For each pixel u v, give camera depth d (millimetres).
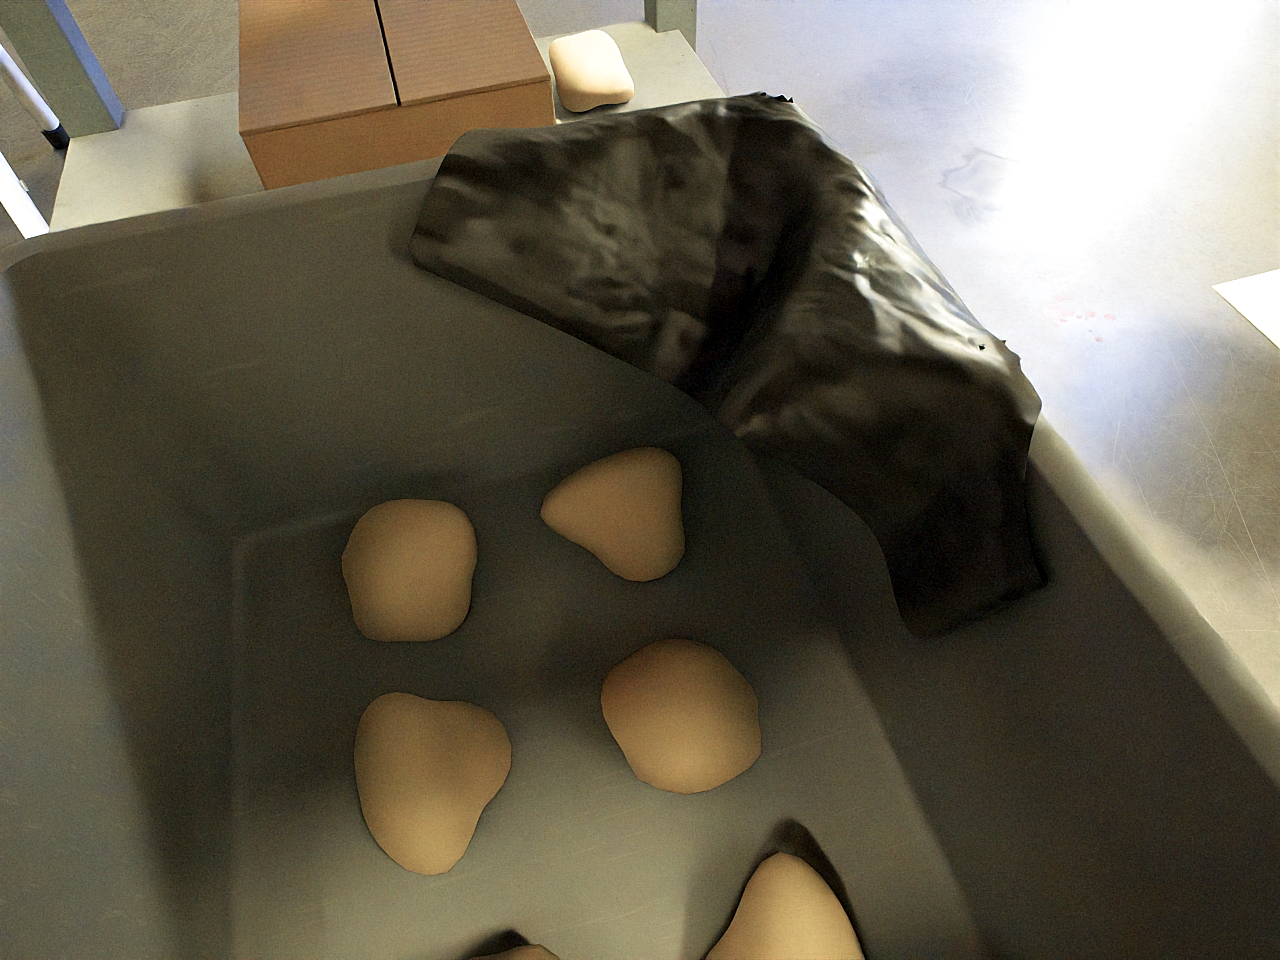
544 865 373
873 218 319
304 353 407
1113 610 234
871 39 1279
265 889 371
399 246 380
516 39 573
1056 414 811
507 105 550
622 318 385
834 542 412
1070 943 288
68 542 326
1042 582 251
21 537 299
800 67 1236
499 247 365
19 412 319
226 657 431
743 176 375
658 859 372
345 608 456
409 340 419
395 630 418
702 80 793
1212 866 218
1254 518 730
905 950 347
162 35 1384
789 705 413
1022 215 1001
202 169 734
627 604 451
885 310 291
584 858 374
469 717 381
